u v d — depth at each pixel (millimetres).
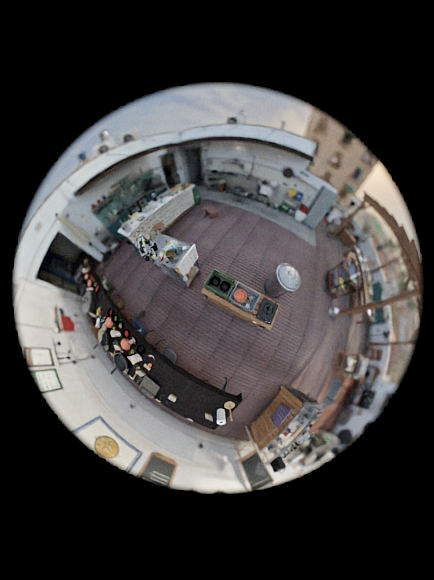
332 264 2518
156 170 2380
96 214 1621
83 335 1356
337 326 1843
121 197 2069
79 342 1048
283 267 1602
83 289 1322
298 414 635
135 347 1175
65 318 998
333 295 2151
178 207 2670
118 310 1449
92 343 1478
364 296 1408
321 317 1975
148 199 2793
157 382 1018
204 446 662
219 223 2909
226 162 2483
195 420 807
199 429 1123
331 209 3155
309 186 1926
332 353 1608
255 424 1027
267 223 2964
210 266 2435
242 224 2901
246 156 2084
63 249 1889
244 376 1661
